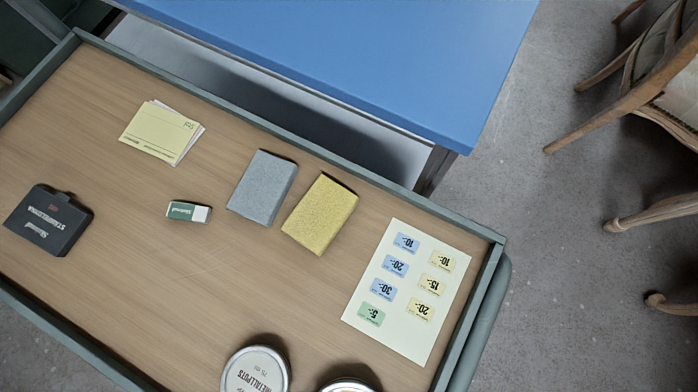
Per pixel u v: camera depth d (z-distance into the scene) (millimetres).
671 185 1318
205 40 579
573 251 1254
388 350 427
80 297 462
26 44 1371
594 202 1309
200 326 445
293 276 461
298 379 420
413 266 458
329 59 524
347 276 458
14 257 484
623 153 1368
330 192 474
